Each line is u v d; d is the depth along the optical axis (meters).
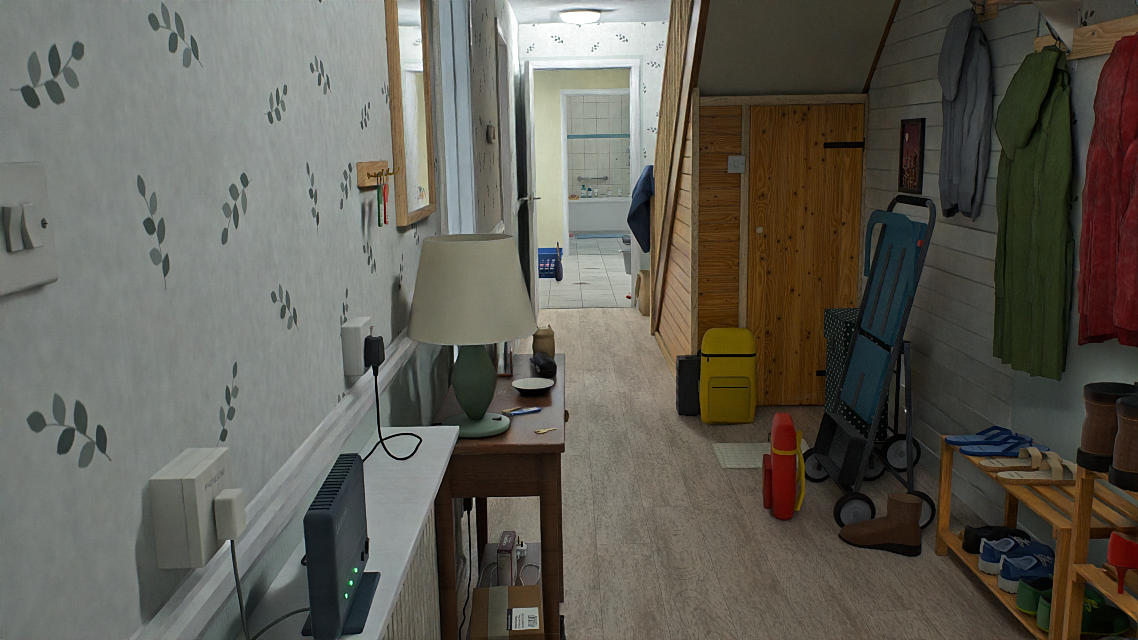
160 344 0.839
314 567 0.958
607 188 14.946
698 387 4.694
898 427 4.215
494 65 4.873
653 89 7.539
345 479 1.052
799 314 4.750
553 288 9.044
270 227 1.155
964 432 3.519
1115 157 2.338
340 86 1.529
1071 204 2.755
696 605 2.786
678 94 4.933
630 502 3.598
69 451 0.684
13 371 0.617
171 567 0.826
